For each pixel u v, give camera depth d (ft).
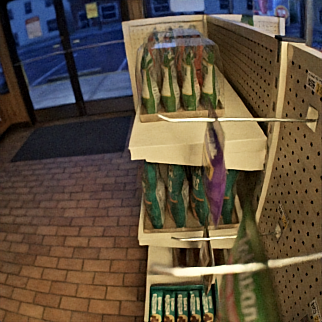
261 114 1.797
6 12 8.459
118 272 4.912
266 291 0.445
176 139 1.711
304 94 1.078
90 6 8.658
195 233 2.292
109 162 8.304
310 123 1.047
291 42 1.136
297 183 1.256
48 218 6.421
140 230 2.405
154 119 1.943
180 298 2.292
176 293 2.363
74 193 7.191
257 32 1.560
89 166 8.252
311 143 1.078
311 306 0.934
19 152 9.713
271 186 1.691
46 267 5.094
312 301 0.936
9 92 10.948
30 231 6.057
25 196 7.301
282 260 0.483
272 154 1.597
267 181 1.745
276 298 0.386
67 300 4.388
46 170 8.371
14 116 11.628
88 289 4.603
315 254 0.476
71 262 5.195
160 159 1.750
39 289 4.600
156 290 2.380
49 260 5.259
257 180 2.031
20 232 6.042
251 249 0.580
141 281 4.687
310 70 0.962
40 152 9.440
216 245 2.361
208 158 1.103
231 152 1.679
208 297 2.254
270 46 1.387
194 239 1.590
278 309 0.367
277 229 1.554
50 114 11.717
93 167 8.177
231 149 1.664
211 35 3.415
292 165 1.316
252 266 0.486
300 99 1.131
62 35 9.349
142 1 8.483
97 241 5.657
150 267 0.491
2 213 6.720
